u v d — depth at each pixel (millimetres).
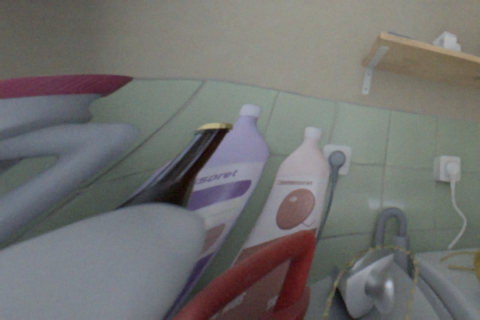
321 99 691
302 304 333
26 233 500
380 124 731
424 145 760
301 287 344
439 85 884
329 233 565
